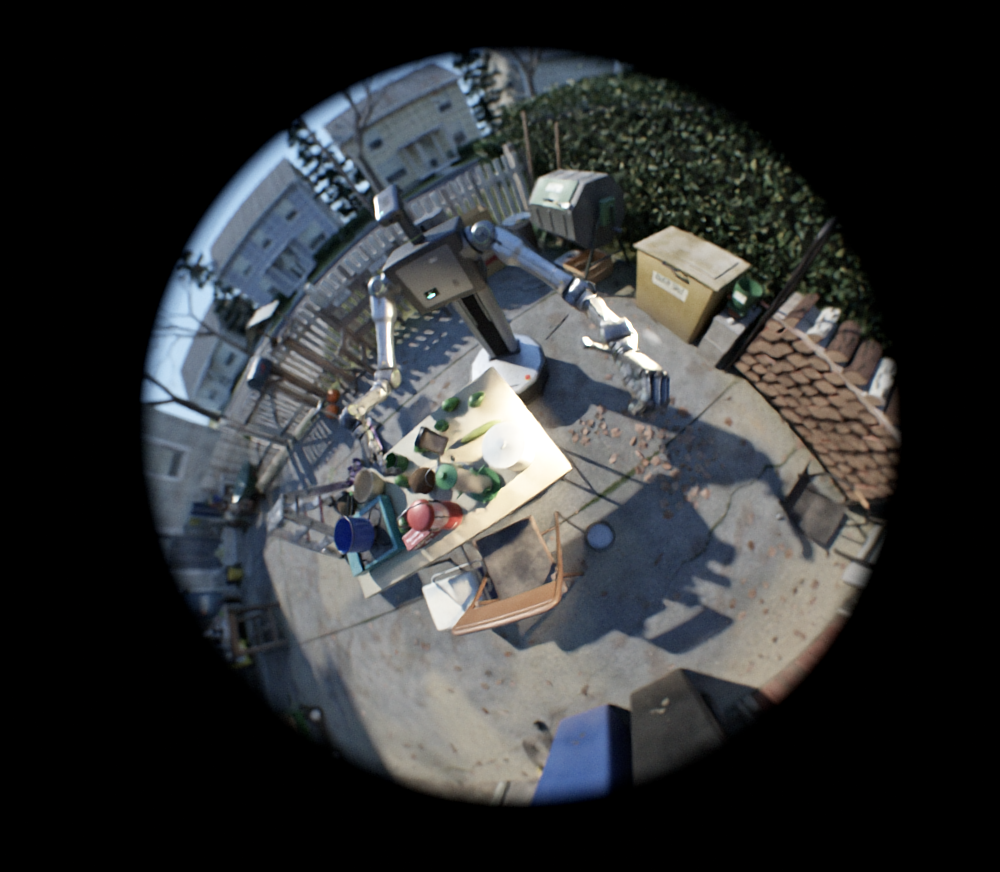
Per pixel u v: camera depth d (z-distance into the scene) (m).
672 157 0.839
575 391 1.628
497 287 2.368
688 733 0.383
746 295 0.840
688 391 1.356
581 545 1.267
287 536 1.358
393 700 1.132
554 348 1.816
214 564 2.385
